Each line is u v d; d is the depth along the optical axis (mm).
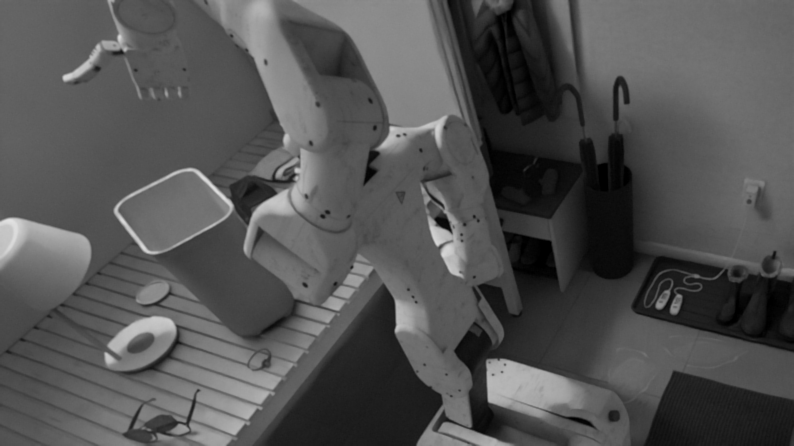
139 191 1259
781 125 1880
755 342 2247
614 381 2217
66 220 1511
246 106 1878
